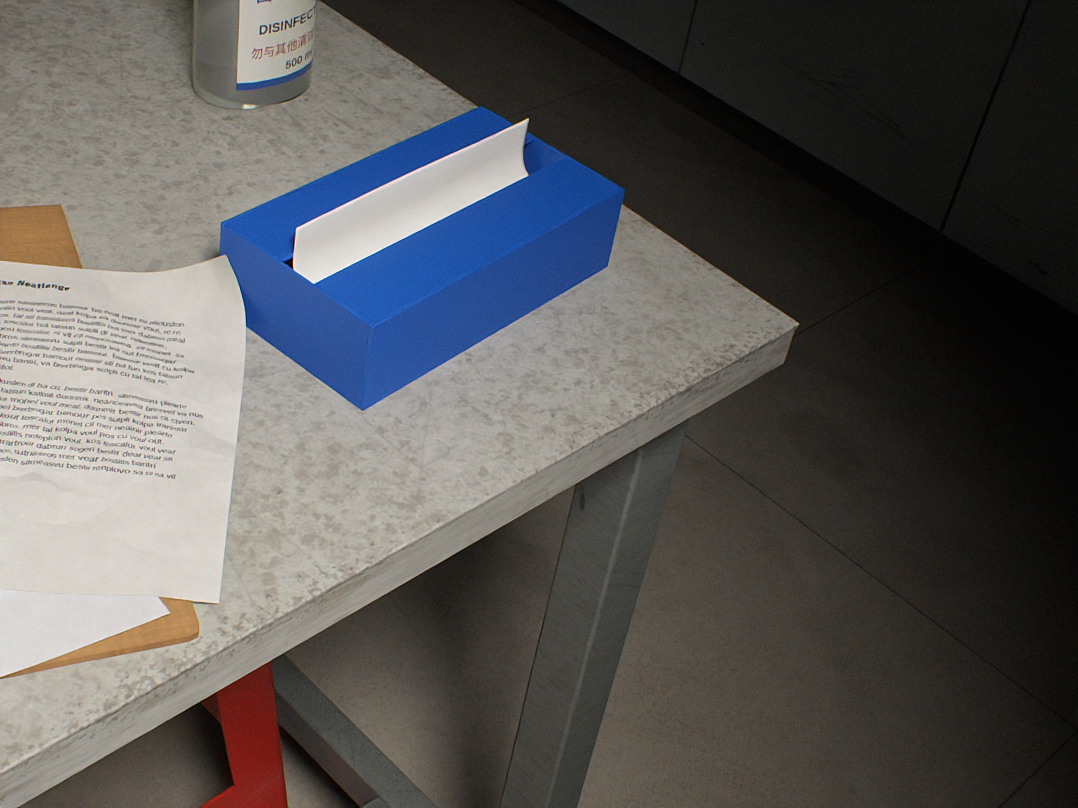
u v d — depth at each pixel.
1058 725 1.661
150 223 0.829
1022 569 1.833
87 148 0.872
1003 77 2.044
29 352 0.727
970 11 2.043
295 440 0.722
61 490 0.669
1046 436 2.028
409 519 0.695
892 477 1.922
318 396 0.747
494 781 1.501
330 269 0.764
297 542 0.674
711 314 0.843
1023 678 1.704
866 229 2.337
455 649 1.616
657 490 0.916
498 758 1.522
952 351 2.138
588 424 0.761
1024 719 1.660
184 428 0.714
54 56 0.939
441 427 0.743
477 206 0.796
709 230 2.272
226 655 0.633
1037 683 1.702
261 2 0.882
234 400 0.735
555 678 1.017
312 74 0.968
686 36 2.398
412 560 0.697
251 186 0.869
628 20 2.469
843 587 1.767
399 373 0.751
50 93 0.909
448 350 0.775
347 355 0.732
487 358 0.787
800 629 1.709
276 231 0.755
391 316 0.719
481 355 0.788
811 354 2.085
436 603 1.659
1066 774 1.613
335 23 1.021
